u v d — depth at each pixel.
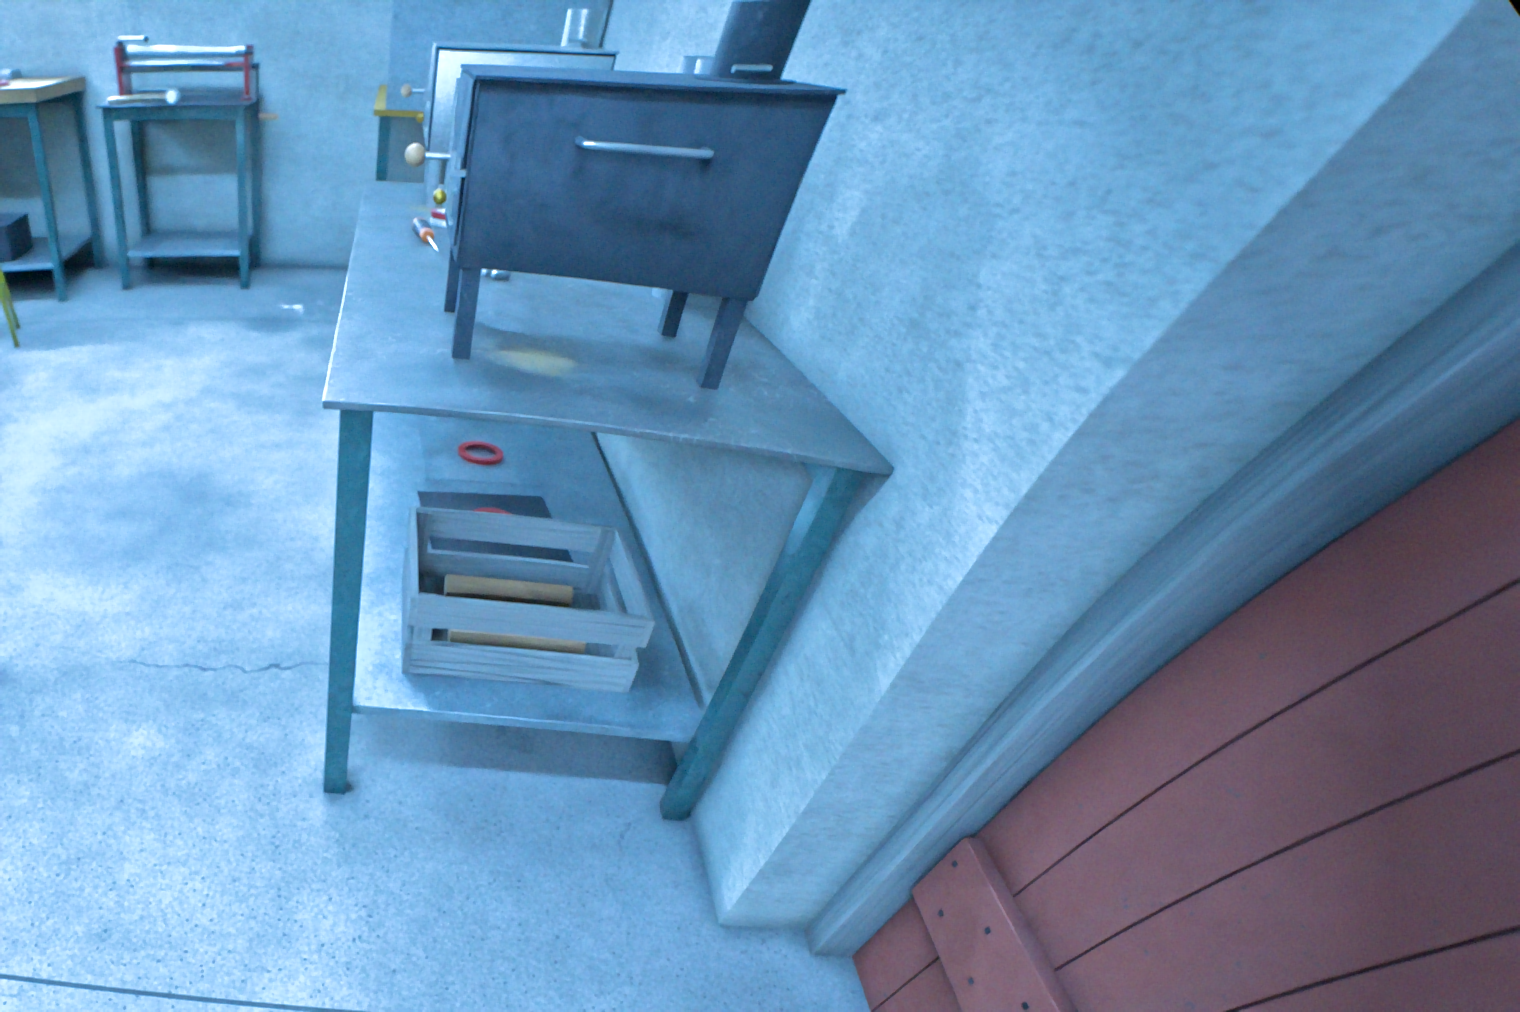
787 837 1.076
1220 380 0.568
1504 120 0.462
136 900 1.290
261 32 2.999
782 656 1.102
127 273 3.446
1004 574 0.715
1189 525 0.646
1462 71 0.448
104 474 2.213
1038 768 0.850
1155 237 0.560
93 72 3.147
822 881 1.147
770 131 0.730
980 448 0.703
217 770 1.470
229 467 2.230
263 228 3.645
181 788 1.442
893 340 0.833
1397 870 0.562
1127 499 0.643
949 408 0.745
